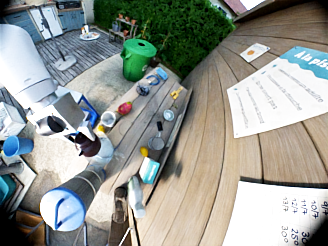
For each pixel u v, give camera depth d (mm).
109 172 327
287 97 94
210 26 1167
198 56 1863
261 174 88
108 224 402
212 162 231
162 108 680
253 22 357
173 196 239
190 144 407
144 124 555
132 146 459
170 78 889
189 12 1110
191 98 810
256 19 319
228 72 455
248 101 226
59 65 741
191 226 103
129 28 1767
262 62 210
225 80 447
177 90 837
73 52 1003
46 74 56
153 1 1030
